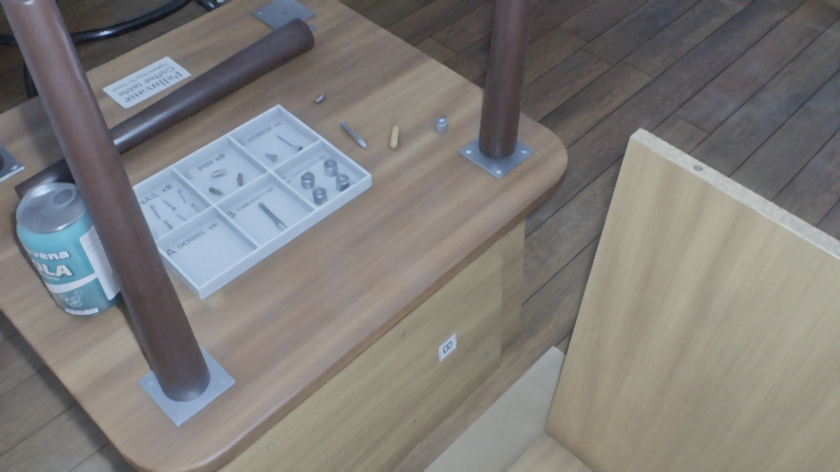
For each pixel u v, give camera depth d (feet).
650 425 2.839
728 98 5.065
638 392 2.778
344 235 2.608
